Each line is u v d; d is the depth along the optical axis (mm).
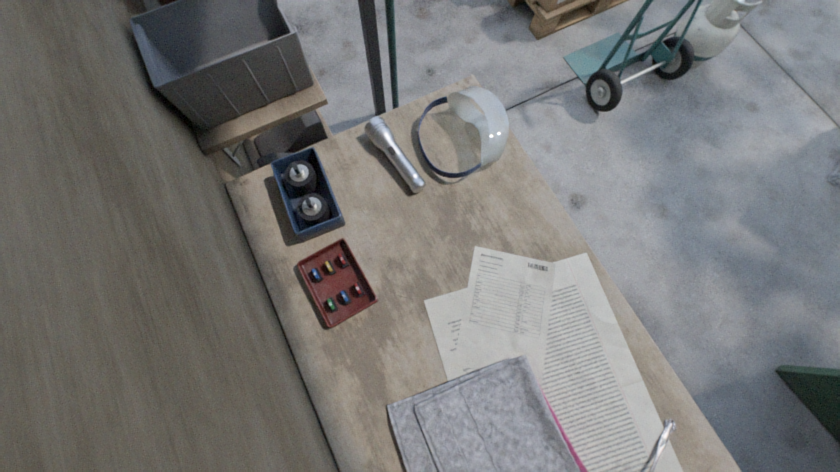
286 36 555
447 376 578
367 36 1253
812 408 1365
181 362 312
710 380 1416
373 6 1157
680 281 1525
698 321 1479
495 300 612
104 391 226
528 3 1817
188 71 681
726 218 1604
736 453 1344
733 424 1372
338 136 703
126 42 544
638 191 1641
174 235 406
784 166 1676
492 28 1903
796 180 1656
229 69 560
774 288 1517
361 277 622
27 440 173
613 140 1715
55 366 204
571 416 562
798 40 1879
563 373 579
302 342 595
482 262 632
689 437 555
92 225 286
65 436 191
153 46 607
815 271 1537
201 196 541
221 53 683
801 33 1892
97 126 360
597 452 548
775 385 1410
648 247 1567
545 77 1816
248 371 421
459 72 1825
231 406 353
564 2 1752
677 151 1698
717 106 1767
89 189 303
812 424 1371
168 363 295
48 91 313
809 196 1633
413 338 596
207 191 576
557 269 627
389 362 586
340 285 618
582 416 562
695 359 1437
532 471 520
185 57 657
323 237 645
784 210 1615
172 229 408
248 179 677
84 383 216
